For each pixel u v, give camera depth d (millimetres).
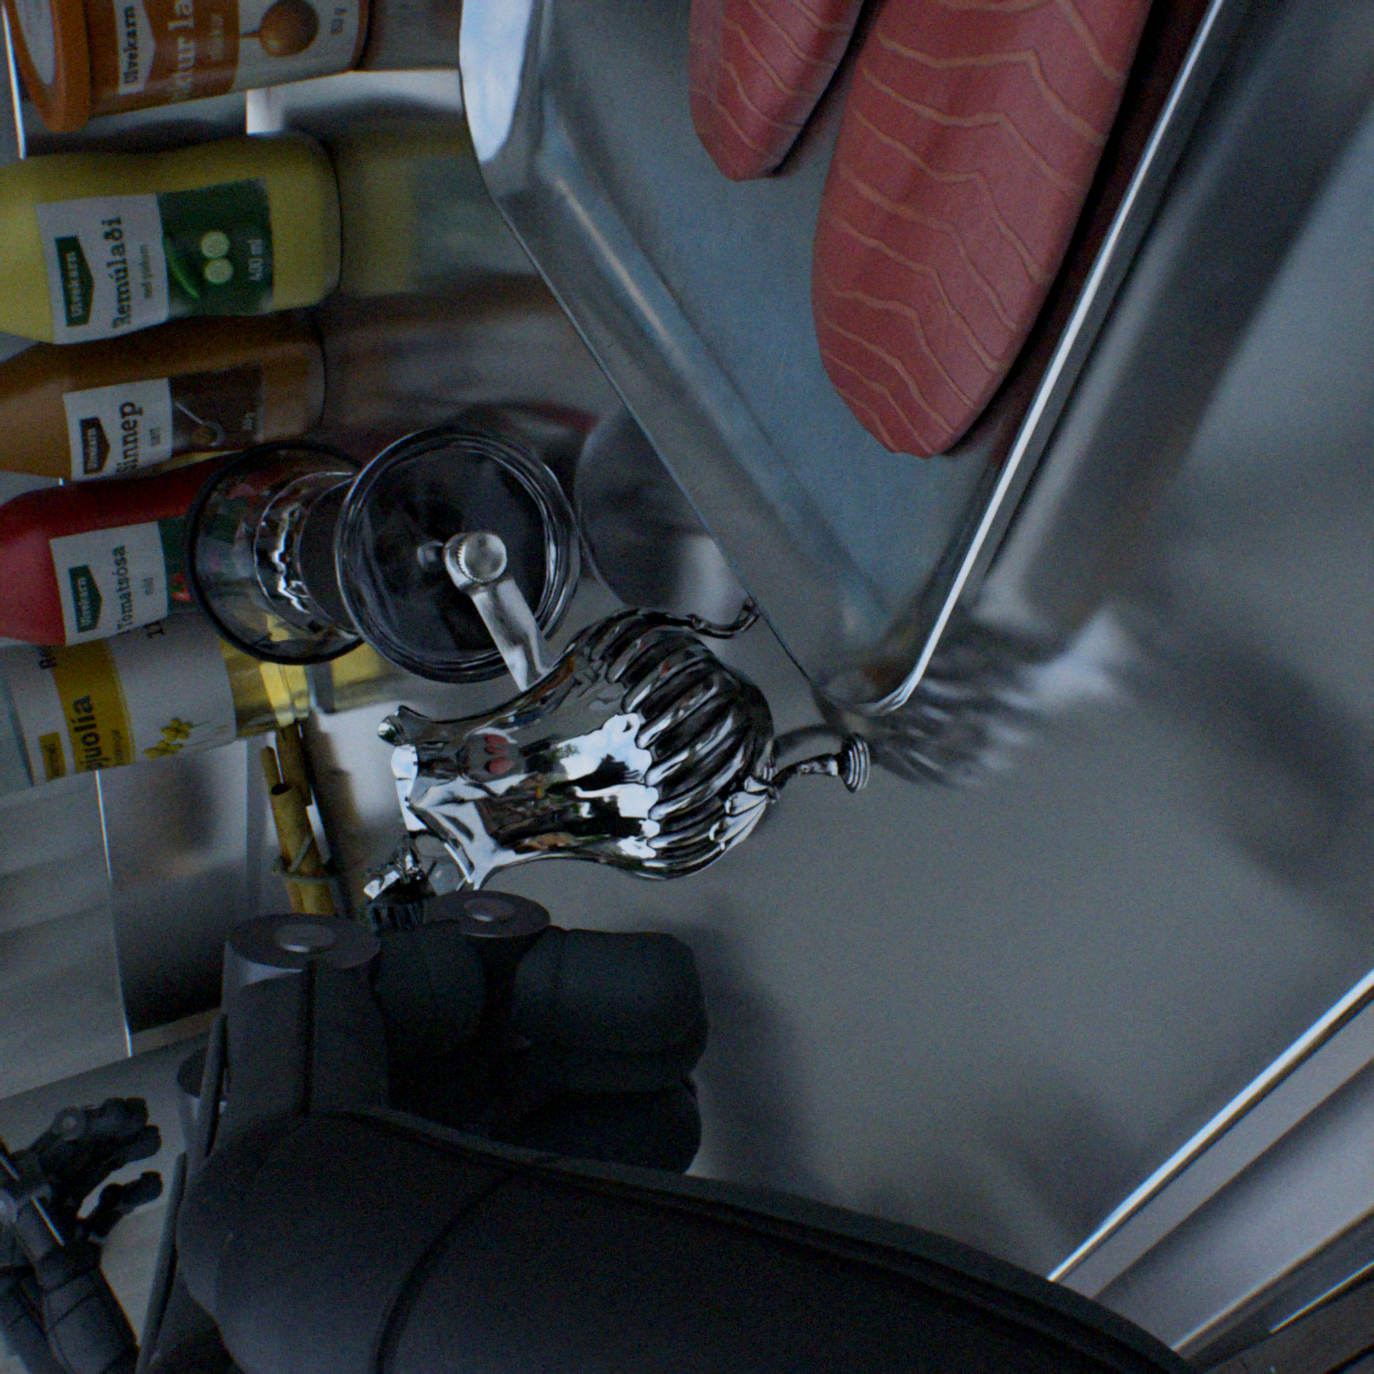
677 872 403
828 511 382
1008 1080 383
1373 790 267
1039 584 329
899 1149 438
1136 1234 383
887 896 411
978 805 367
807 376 376
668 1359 116
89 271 620
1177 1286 453
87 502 746
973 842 372
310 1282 128
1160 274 280
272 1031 166
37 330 632
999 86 277
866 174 307
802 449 385
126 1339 819
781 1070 491
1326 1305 1409
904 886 403
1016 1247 398
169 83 560
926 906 396
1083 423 306
